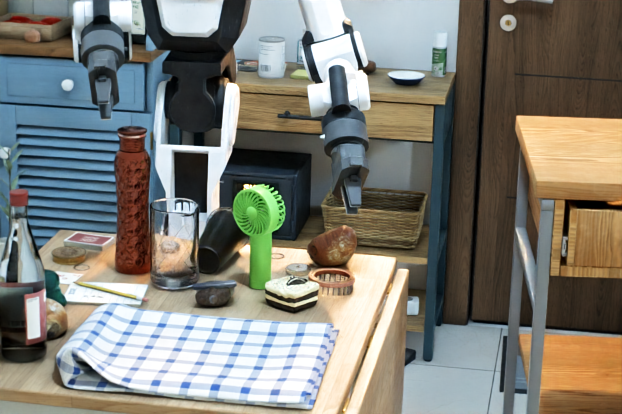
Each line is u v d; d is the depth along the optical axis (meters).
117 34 3.182
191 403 2.502
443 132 4.377
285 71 4.590
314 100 3.100
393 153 4.757
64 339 2.741
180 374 2.575
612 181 2.931
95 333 2.696
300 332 2.753
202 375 2.575
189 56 3.404
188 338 2.728
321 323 2.789
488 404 4.312
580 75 4.587
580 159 3.072
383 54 4.674
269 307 2.914
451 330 4.826
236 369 2.605
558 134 3.252
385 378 2.913
